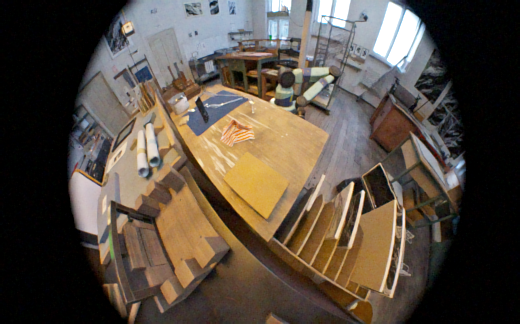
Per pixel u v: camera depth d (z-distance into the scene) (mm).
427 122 1213
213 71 3152
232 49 3163
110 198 209
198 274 140
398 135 1209
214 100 616
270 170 293
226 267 207
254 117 504
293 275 485
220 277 192
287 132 449
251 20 3122
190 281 120
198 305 141
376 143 1718
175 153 396
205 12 1801
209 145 414
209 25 2230
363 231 440
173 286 108
